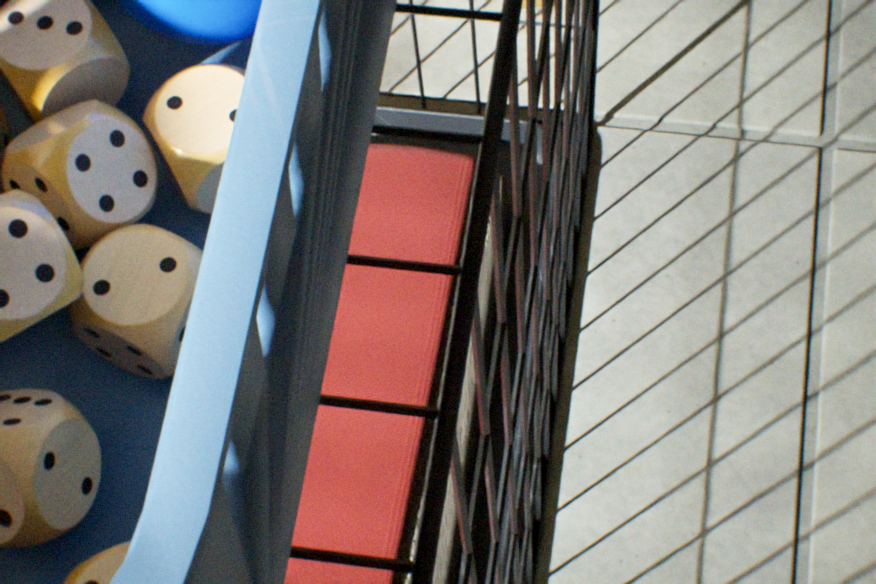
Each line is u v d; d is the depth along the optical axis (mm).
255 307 261
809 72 1187
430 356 1042
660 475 1065
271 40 280
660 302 1117
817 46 1196
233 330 257
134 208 431
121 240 418
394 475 1009
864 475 1058
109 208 426
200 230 452
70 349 439
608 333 1110
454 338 441
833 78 1188
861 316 1104
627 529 1051
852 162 1154
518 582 875
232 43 477
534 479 937
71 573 385
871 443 1066
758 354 1097
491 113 470
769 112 1175
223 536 291
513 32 482
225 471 306
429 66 1207
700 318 1110
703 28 1208
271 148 271
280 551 389
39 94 444
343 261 436
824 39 1198
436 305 1056
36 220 394
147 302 410
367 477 1011
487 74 1202
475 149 1165
